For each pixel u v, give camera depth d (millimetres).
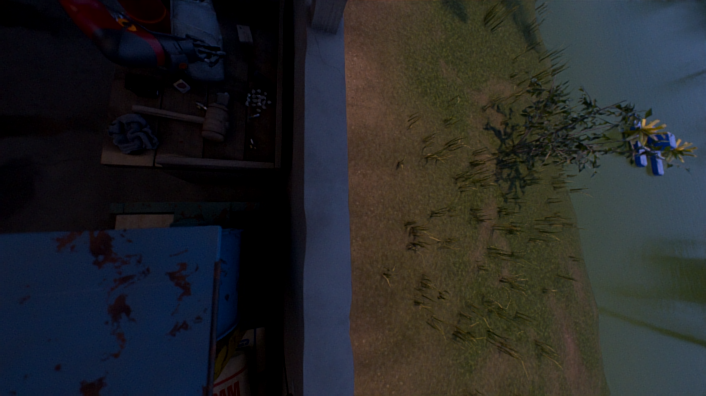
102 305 321
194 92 915
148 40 579
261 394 1324
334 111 660
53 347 297
